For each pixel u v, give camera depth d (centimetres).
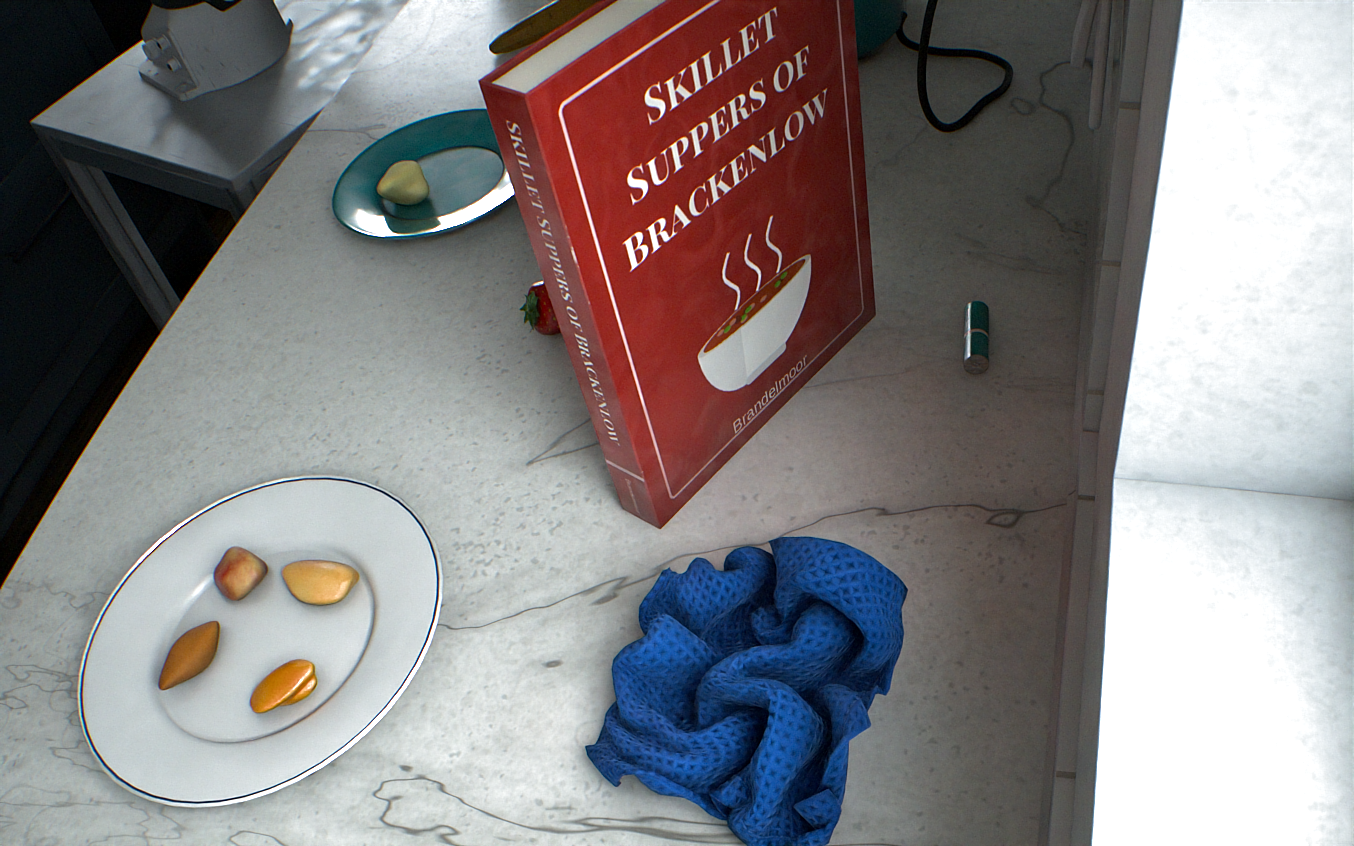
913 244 72.7
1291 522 39.7
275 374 69.8
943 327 68.5
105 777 55.2
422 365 69.2
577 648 57.9
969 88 82.0
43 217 177.7
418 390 68.1
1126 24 40.5
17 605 61.4
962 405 65.2
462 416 66.7
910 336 68.3
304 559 61.0
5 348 175.7
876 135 79.2
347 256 75.6
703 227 52.1
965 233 73.1
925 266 71.5
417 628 56.9
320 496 62.0
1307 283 32.7
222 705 56.4
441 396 67.7
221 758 54.1
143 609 58.9
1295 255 32.0
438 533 62.2
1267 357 35.3
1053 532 60.3
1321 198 30.2
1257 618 37.7
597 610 59.0
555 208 44.3
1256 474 39.8
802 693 54.2
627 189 46.7
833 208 59.9
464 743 55.3
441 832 53.0
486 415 66.6
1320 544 39.2
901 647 53.9
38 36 167.8
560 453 64.7
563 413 66.3
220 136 118.6
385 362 69.6
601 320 49.6
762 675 52.9
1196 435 38.7
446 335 70.5
